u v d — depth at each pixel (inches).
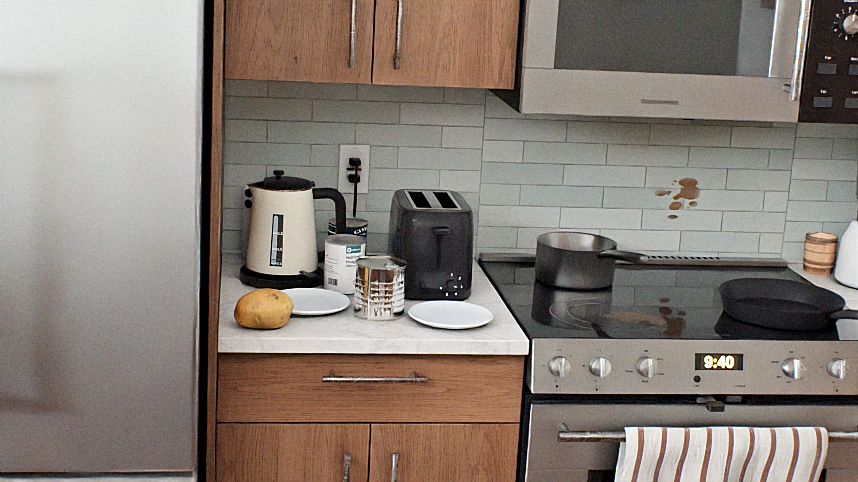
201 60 89.81
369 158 124.37
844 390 107.63
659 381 105.44
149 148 90.46
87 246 91.47
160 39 88.86
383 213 125.78
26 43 87.78
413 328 105.06
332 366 103.19
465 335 104.03
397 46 107.75
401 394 104.49
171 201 91.50
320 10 107.96
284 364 102.64
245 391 102.73
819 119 113.01
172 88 89.72
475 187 126.37
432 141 124.77
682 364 105.69
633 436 103.33
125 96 89.43
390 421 104.90
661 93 110.56
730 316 112.45
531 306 112.16
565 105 109.72
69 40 88.10
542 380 104.11
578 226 128.64
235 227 124.23
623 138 127.18
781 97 112.02
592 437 103.13
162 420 95.11
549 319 108.82
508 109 125.02
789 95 110.10
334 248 111.58
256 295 101.88
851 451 109.12
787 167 130.07
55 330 92.55
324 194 114.71
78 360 93.27
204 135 101.78
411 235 111.25
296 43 108.33
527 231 128.08
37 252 91.11
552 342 104.18
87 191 90.58
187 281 92.97
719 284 122.29
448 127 124.68
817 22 110.98
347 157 123.70
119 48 88.64
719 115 111.67
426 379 102.65
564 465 106.00
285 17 107.72
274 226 112.63
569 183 127.51
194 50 89.32
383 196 125.40
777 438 104.97
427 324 104.96
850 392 107.71
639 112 110.69
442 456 106.18
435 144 124.88
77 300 92.26
